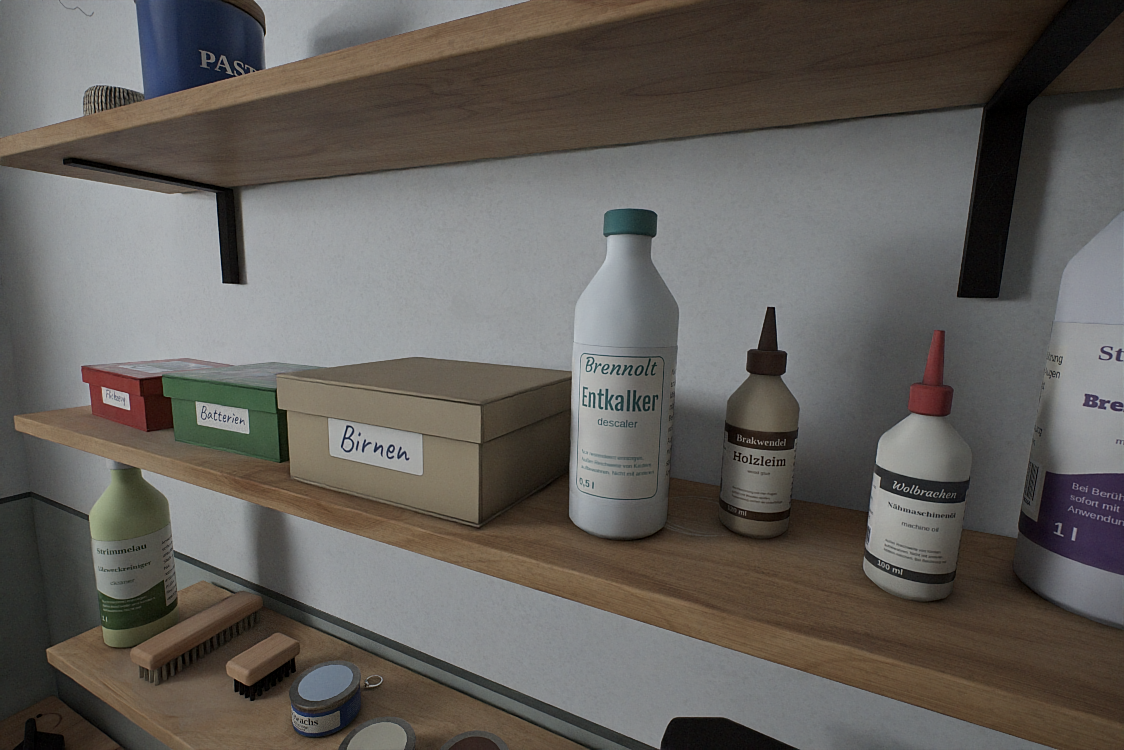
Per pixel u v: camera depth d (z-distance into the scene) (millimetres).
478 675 643
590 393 344
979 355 383
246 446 514
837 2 242
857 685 251
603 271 347
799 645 260
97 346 961
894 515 289
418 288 609
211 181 681
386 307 635
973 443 392
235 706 613
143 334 886
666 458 357
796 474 450
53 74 909
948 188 379
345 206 644
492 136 458
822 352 429
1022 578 307
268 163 577
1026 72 294
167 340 856
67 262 971
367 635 722
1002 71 307
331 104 390
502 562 337
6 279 1096
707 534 369
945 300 388
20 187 1016
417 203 594
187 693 630
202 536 883
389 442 396
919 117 381
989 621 275
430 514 387
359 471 415
